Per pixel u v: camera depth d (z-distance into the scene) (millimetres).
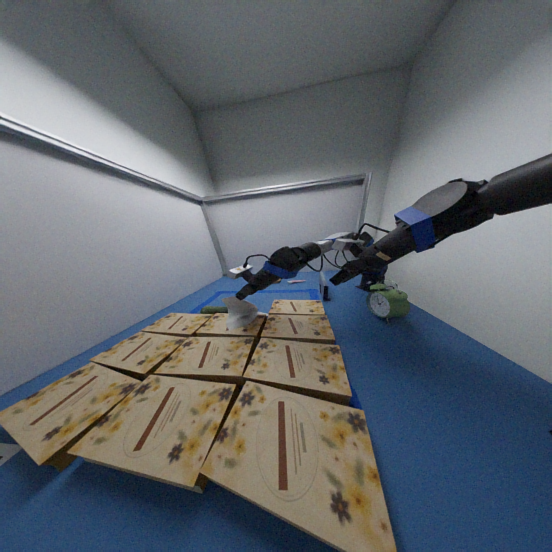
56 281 357
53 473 178
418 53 893
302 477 140
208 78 933
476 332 695
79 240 398
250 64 878
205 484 159
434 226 202
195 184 1146
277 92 1060
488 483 147
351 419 181
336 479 137
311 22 726
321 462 149
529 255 525
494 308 627
